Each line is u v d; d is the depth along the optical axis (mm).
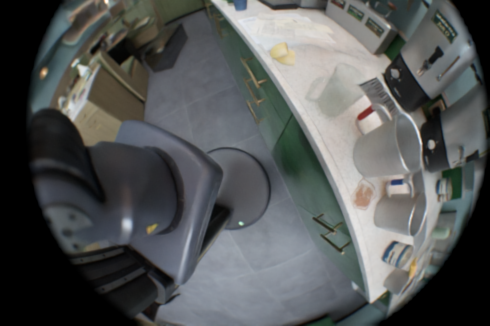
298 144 412
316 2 464
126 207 70
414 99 227
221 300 520
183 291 514
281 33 394
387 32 261
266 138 922
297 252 796
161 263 111
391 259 93
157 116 1266
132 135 200
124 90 959
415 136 139
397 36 286
